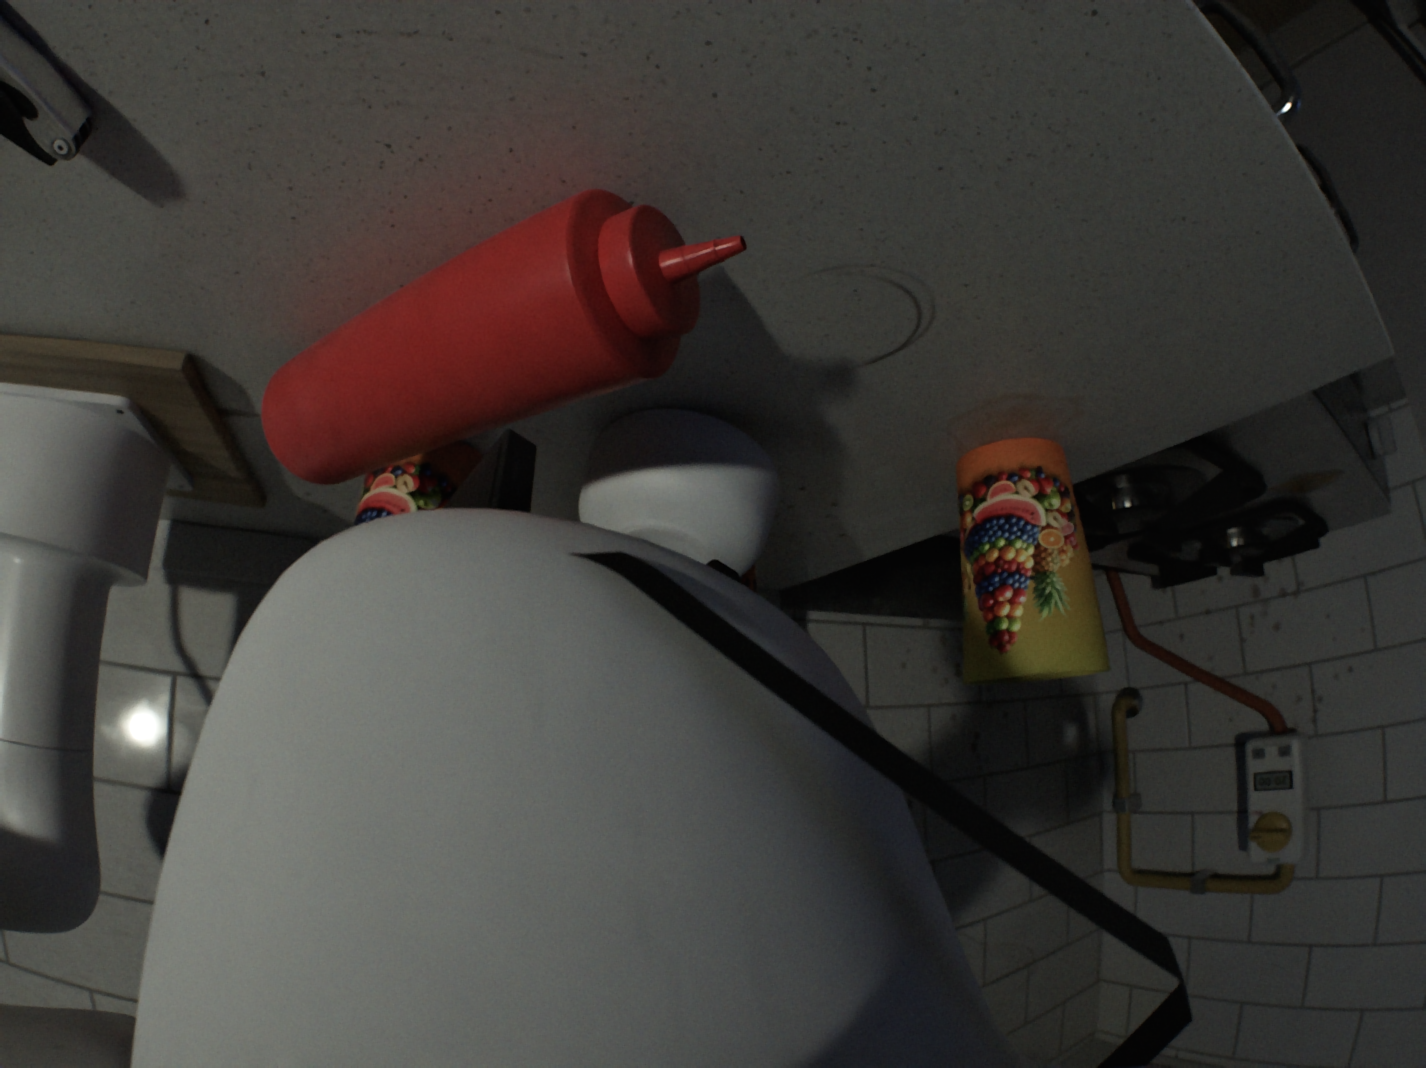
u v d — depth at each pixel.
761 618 0.055
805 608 0.708
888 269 0.197
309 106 0.119
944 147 0.145
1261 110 0.110
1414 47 0.375
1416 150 0.452
